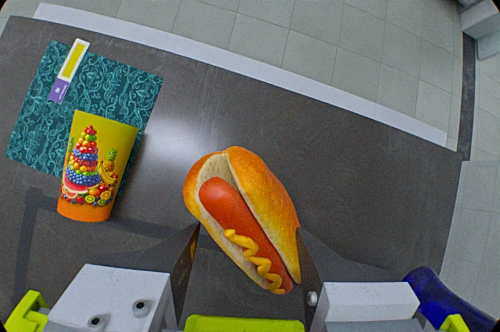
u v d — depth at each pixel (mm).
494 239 1157
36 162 330
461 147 1548
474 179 1365
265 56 1322
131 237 352
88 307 81
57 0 1134
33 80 332
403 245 432
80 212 282
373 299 92
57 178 336
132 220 353
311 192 403
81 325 74
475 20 1470
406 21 1502
